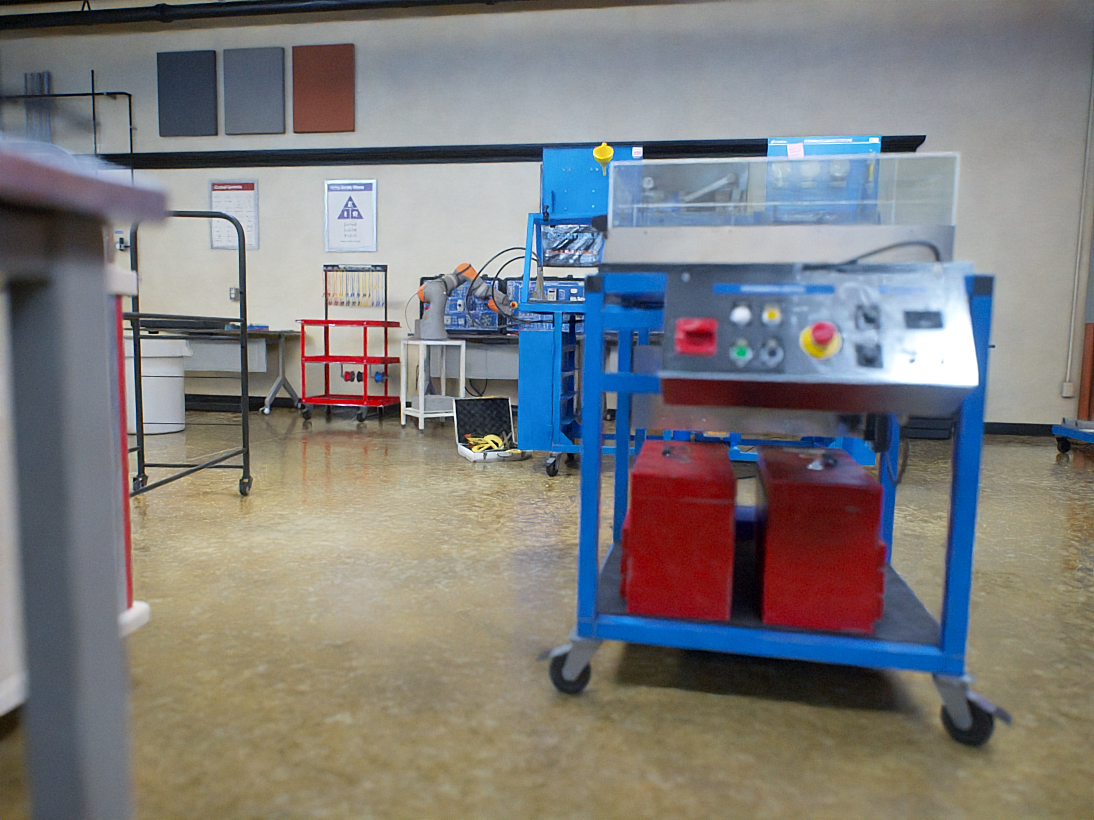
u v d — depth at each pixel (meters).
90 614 0.559
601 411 1.515
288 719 1.450
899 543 2.810
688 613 1.556
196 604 2.046
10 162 0.445
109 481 0.574
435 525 2.941
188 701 1.512
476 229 6.871
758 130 6.390
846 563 1.486
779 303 1.282
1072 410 6.193
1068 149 6.017
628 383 1.482
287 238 7.180
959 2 6.046
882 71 6.187
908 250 1.523
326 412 6.760
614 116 6.574
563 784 1.257
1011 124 6.067
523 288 4.013
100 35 7.301
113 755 0.588
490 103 6.741
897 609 1.627
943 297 1.236
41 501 0.541
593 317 1.484
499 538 2.771
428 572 2.361
